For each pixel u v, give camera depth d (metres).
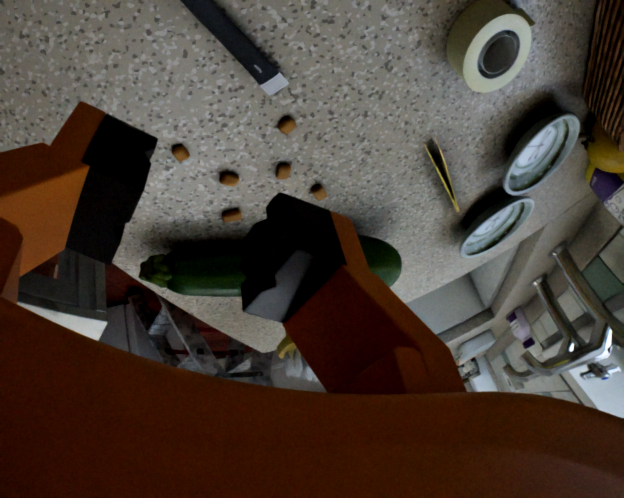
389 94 0.242
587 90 0.284
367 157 0.275
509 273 0.710
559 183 0.411
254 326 0.437
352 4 0.197
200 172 0.249
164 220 0.272
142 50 0.187
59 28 0.168
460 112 0.269
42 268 1.795
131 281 2.003
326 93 0.230
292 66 0.213
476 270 0.906
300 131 0.245
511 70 0.226
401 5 0.203
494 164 0.327
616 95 0.242
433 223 0.366
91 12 0.168
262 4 0.187
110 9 0.170
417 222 0.355
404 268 0.420
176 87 0.206
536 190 0.397
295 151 0.255
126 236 0.276
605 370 0.566
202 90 0.211
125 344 1.902
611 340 0.487
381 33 0.212
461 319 0.916
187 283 0.271
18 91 0.181
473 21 0.205
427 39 0.221
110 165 0.054
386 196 0.313
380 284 0.063
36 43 0.168
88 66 0.185
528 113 0.293
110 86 0.195
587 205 0.524
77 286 0.475
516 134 0.307
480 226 0.351
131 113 0.209
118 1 0.168
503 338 1.300
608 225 0.511
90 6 0.166
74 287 0.470
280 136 0.244
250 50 0.194
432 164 0.300
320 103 0.234
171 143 0.229
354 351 0.059
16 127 0.195
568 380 0.854
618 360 0.817
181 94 0.209
